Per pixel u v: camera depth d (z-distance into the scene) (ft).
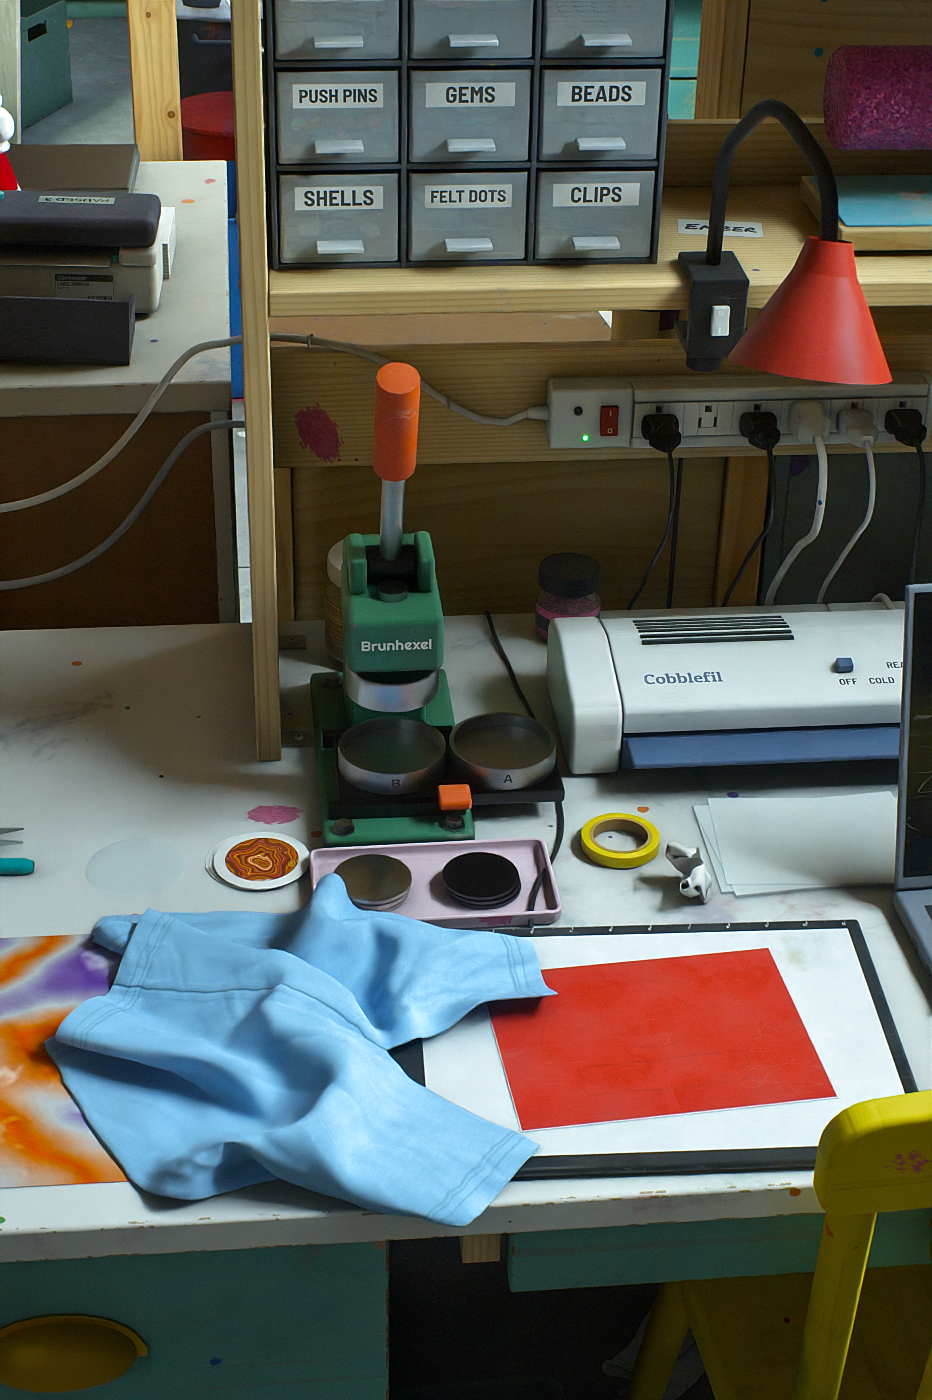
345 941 4.643
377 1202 4.086
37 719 5.578
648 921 4.906
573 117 4.815
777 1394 4.991
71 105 18.572
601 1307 7.140
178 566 6.567
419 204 5.044
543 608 5.942
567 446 5.694
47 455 6.330
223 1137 4.098
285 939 4.801
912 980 4.743
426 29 4.656
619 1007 4.597
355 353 5.579
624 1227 4.347
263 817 5.224
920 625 4.761
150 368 6.299
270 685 5.312
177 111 13.463
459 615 6.408
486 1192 4.148
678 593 6.446
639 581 6.410
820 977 4.703
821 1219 4.394
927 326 6.035
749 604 6.453
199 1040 4.405
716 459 6.223
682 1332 5.864
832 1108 4.348
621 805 5.300
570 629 5.530
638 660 5.446
